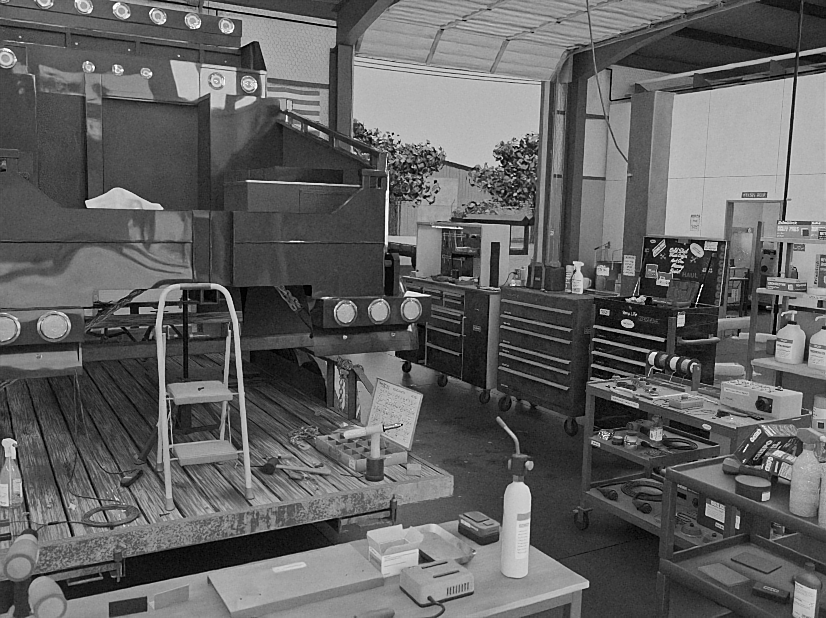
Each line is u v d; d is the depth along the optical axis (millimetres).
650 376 4557
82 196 5821
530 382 6673
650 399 4008
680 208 12154
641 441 4229
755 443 2864
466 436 6267
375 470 3725
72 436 4377
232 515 3279
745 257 14675
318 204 4413
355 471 3867
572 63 12524
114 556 3033
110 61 5810
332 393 5094
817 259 4853
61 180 5737
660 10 10254
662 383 4315
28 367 3475
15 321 3311
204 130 6003
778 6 11449
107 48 6425
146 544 3113
